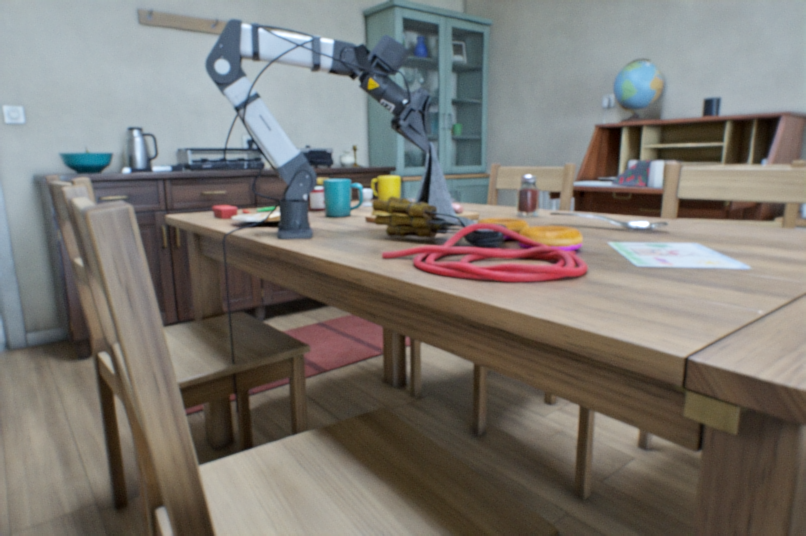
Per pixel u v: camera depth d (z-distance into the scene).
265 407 1.957
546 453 1.625
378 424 0.895
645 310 0.534
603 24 3.244
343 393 2.064
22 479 1.533
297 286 1.069
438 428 1.785
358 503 0.690
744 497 0.436
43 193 2.444
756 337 0.450
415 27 3.795
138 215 2.470
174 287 2.640
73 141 2.649
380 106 3.567
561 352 0.577
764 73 2.624
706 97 2.845
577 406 1.927
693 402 0.418
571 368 0.569
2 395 2.094
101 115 2.707
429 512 0.671
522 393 2.040
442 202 1.189
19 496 1.455
